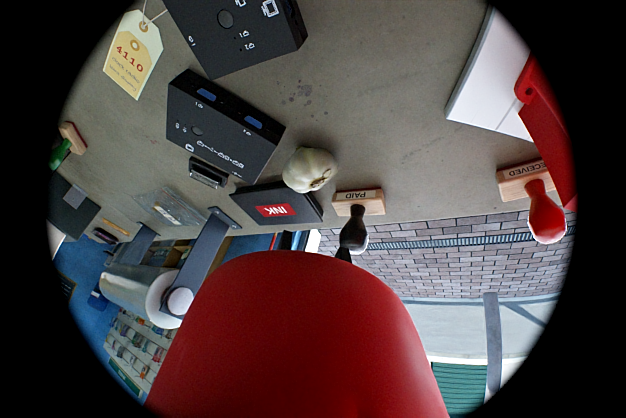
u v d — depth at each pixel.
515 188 0.166
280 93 0.175
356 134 0.188
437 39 0.121
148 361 1.738
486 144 0.164
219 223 0.366
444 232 1.772
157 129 0.239
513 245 1.682
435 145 0.177
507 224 1.519
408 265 2.353
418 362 0.050
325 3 0.121
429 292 2.811
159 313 0.279
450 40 0.119
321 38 0.137
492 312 2.287
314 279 0.058
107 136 0.271
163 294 0.288
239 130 0.178
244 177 0.224
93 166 0.348
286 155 0.226
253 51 0.127
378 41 0.131
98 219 0.599
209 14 0.113
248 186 0.278
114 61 0.177
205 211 0.368
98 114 0.240
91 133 0.274
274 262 0.063
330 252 2.542
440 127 0.164
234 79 0.173
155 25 0.147
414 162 0.195
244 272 0.060
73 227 0.440
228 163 0.213
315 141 0.203
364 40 0.132
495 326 2.190
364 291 0.061
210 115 0.172
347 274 0.064
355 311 0.053
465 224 1.634
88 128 0.267
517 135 0.140
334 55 0.144
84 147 0.293
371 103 0.164
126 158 0.301
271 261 0.063
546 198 0.140
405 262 2.312
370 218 0.275
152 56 0.168
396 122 0.171
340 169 0.223
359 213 0.225
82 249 2.734
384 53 0.135
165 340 1.805
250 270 0.061
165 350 1.730
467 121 0.144
